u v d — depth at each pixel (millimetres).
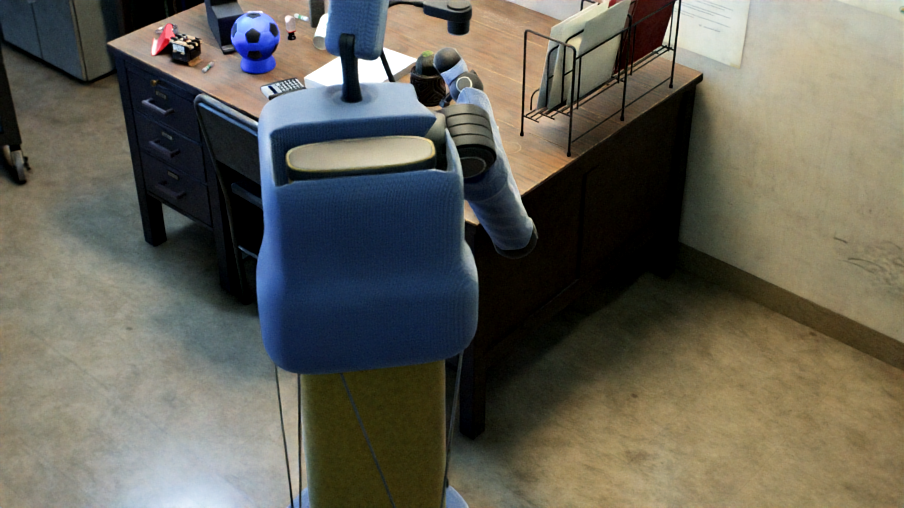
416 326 2583
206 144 4053
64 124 5270
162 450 3754
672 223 4339
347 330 2556
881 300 4035
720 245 4369
